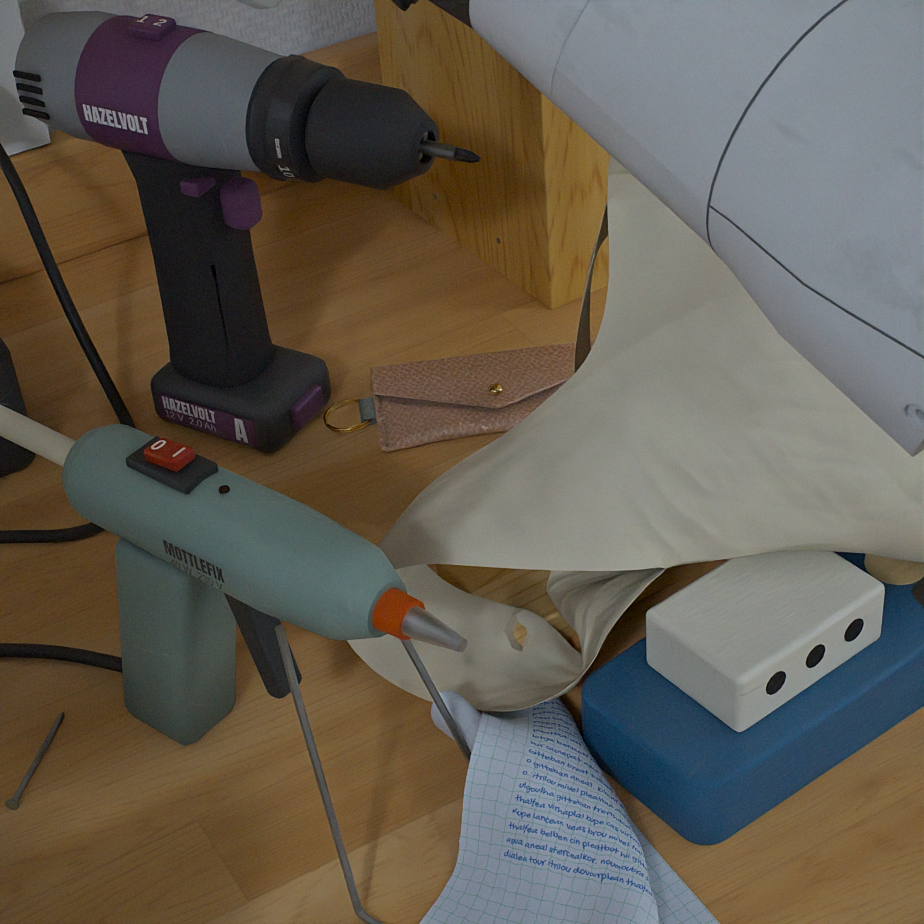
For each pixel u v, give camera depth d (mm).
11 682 745
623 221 662
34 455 855
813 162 333
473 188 948
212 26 1014
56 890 659
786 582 667
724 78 339
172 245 809
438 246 988
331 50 1029
